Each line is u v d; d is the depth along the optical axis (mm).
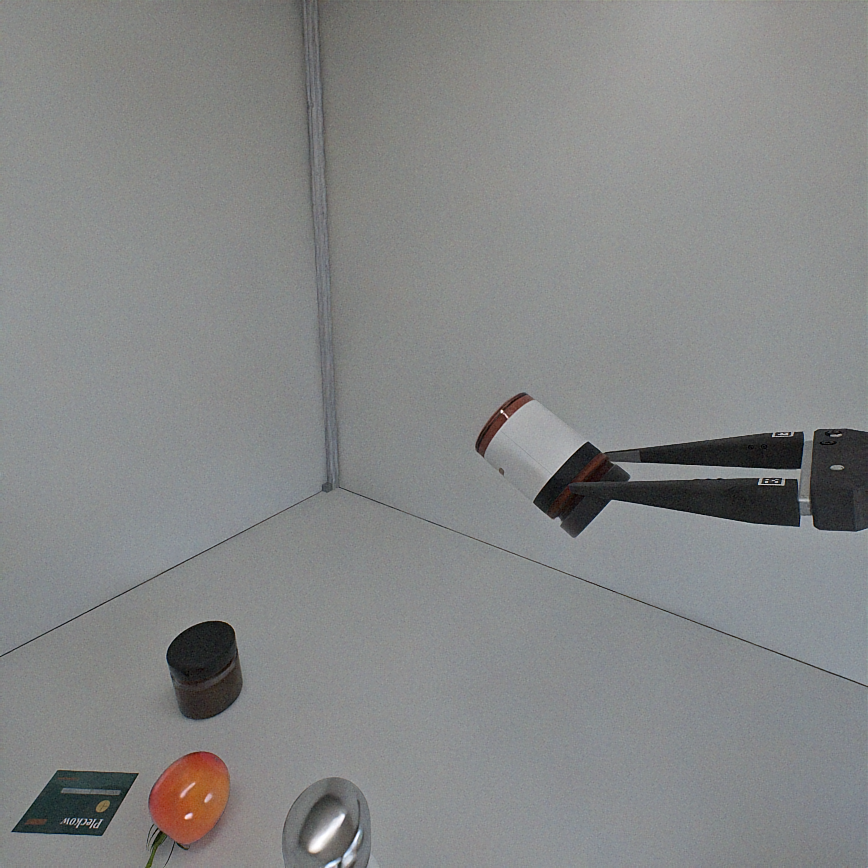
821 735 502
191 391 707
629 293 595
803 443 297
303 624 637
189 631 513
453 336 764
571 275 630
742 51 469
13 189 482
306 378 911
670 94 513
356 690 539
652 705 533
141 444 658
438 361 795
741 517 251
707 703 538
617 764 466
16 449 533
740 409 562
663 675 575
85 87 514
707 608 654
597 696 543
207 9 606
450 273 734
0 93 457
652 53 511
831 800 437
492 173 651
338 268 863
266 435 855
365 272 829
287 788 433
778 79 460
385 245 788
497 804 426
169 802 364
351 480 1016
